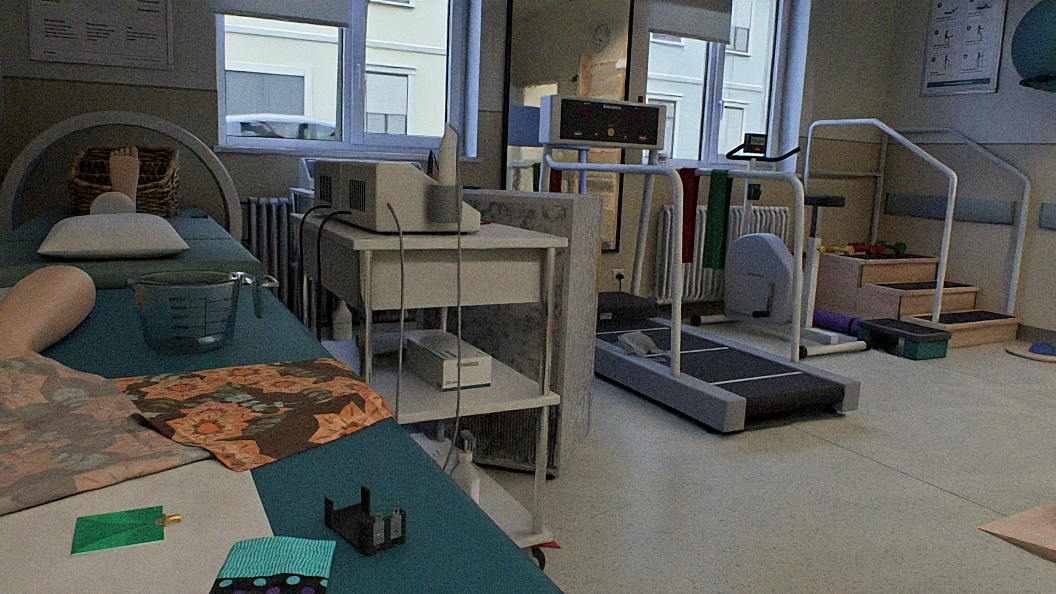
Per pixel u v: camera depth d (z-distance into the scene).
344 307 3.339
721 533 1.987
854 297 4.804
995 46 4.710
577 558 1.830
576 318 2.309
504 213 2.198
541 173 3.804
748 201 4.571
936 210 5.109
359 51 3.805
